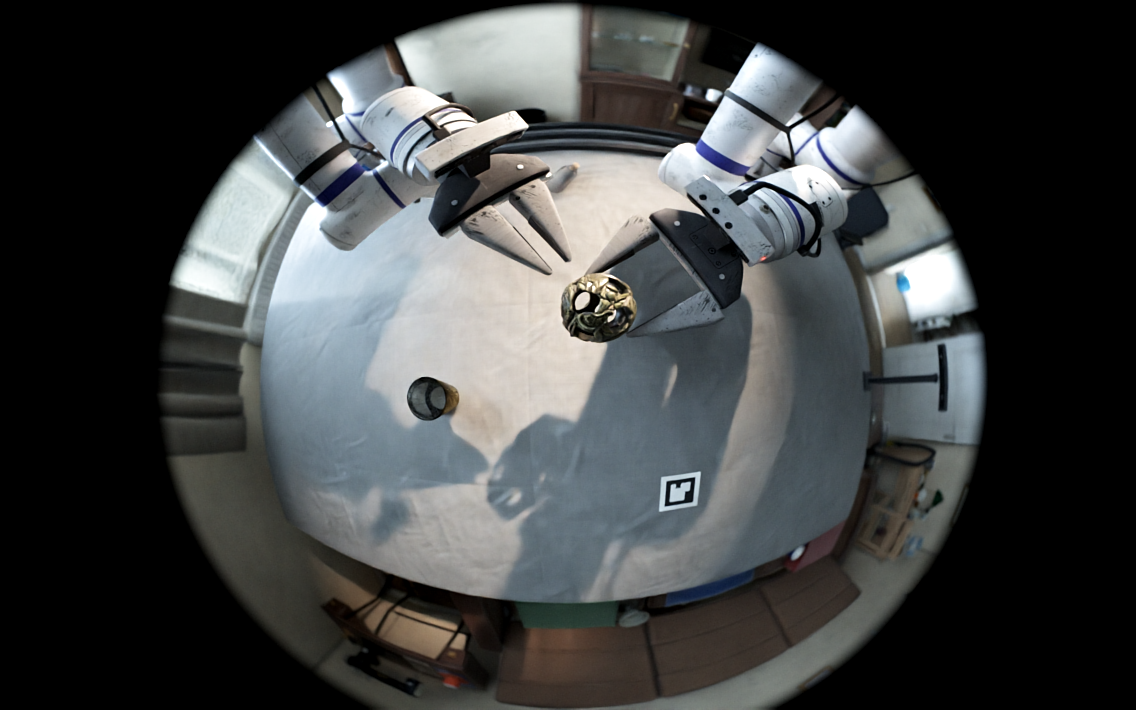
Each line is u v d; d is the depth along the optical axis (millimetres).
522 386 394
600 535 384
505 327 398
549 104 854
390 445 390
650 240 229
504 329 397
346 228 215
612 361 395
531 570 380
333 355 397
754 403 392
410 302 400
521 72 508
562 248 220
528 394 393
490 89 631
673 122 748
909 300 1120
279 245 481
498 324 398
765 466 388
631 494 387
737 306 399
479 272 402
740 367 395
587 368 395
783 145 225
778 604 529
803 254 173
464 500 386
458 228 192
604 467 389
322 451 388
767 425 391
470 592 377
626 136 399
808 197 123
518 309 399
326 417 391
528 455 390
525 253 211
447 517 385
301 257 409
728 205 138
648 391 394
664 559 381
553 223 208
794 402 392
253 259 363
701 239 201
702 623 598
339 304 401
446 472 388
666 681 307
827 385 394
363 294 401
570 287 228
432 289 401
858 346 398
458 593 571
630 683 334
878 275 1228
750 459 388
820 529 378
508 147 396
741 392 393
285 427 390
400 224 408
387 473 388
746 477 387
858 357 396
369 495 385
